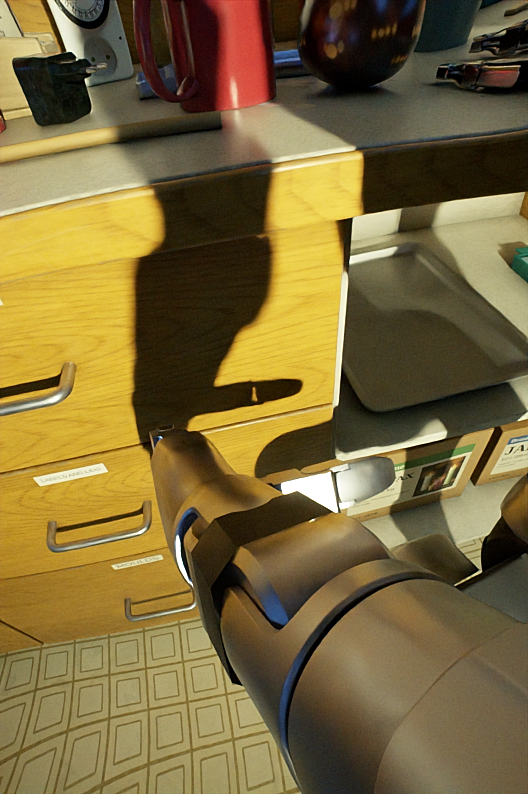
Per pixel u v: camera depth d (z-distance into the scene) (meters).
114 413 0.375
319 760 0.075
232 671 0.144
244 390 0.387
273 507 0.160
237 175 0.219
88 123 0.346
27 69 0.328
